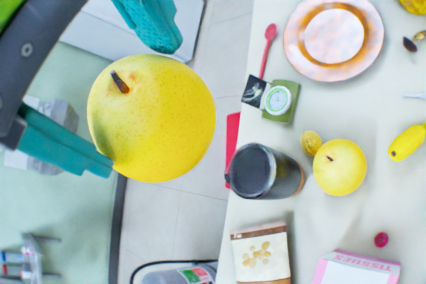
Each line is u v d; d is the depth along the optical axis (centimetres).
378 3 38.1
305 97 46.4
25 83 6.3
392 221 31.9
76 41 166.0
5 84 5.6
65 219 174.9
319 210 40.6
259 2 58.4
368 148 37.1
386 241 30.3
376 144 36.2
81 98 185.7
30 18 5.5
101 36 158.4
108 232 203.6
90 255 188.9
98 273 192.7
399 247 30.0
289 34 49.1
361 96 39.2
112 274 202.6
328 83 43.7
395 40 35.5
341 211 38.0
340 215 38.0
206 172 160.4
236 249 45.9
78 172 11.2
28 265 136.0
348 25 41.8
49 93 164.8
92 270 188.7
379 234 31.3
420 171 30.4
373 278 25.5
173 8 13.2
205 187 158.6
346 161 32.1
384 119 35.9
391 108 35.3
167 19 13.2
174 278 84.8
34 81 154.4
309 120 45.1
